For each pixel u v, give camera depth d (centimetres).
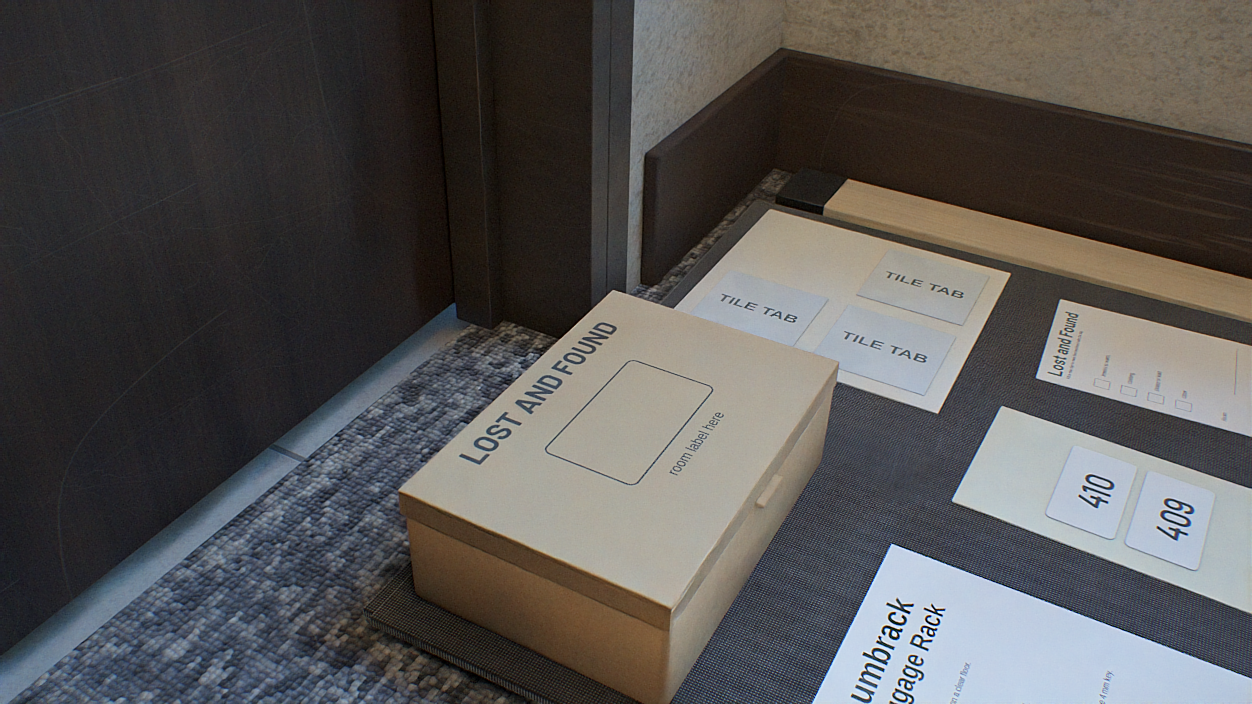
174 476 57.4
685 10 73.9
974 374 70.7
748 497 50.8
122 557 55.9
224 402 59.1
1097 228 85.5
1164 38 77.7
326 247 62.7
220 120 53.0
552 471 51.7
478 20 63.3
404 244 69.2
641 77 71.1
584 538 48.2
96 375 51.0
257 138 55.5
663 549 47.7
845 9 87.7
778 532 58.6
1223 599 55.4
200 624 54.2
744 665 51.5
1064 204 85.8
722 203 87.7
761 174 94.0
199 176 52.9
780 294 77.6
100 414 51.9
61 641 54.8
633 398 56.3
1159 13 77.0
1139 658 52.3
